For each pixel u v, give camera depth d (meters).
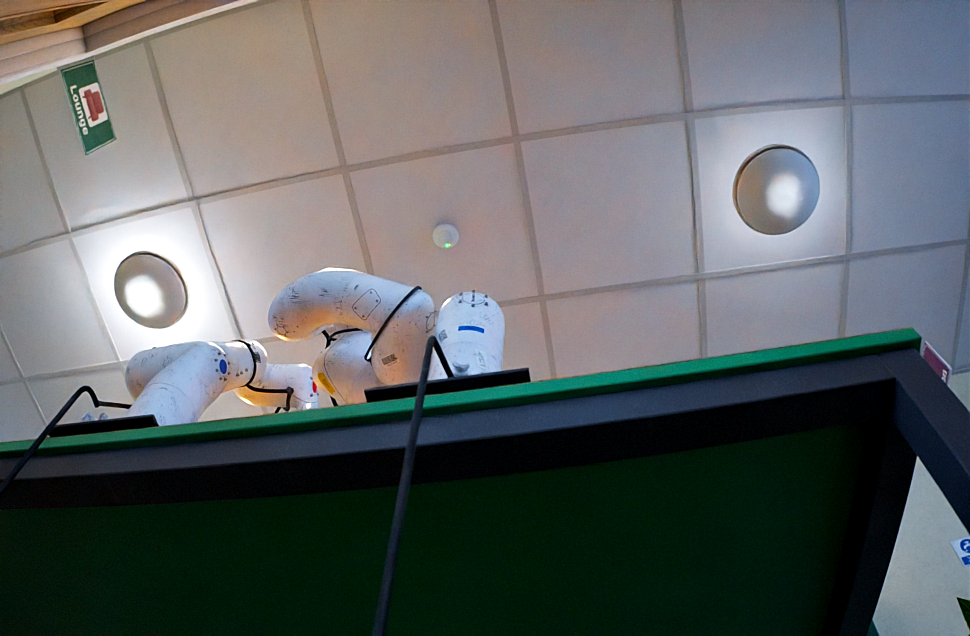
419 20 2.158
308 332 1.116
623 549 0.812
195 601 0.899
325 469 0.705
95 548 0.863
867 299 2.561
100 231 2.546
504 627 0.888
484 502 0.782
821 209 2.398
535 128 2.322
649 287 2.584
